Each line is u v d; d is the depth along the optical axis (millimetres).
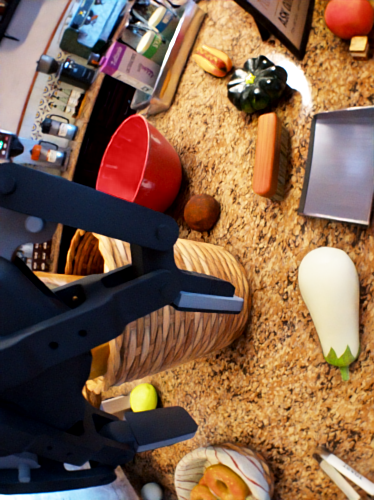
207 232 458
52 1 1310
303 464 238
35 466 59
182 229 520
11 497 259
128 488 400
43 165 1967
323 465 206
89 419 77
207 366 426
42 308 55
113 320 60
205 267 310
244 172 394
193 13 487
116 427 86
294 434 265
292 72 310
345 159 252
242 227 392
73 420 62
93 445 63
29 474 53
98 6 1425
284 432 279
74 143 1827
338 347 209
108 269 207
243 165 397
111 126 1856
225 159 432
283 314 319
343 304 203
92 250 359
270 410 307
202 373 435
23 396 52
